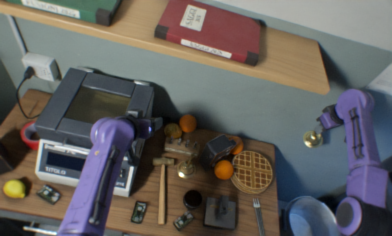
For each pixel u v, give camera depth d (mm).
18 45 917
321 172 1392
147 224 873
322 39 764
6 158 847
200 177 1018
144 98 884
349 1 669
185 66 908
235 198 999
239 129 1165
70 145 812
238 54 606
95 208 449
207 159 980
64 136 766
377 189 567
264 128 1138
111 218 858
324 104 978
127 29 602
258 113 1063
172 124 1096
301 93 947
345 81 879
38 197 844
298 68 663
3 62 995
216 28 646
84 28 578
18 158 902
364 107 697
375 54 784
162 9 680
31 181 868
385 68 820
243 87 956
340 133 1107
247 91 970
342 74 857
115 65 941
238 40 637
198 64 894
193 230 895
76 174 826
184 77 950
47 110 774
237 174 1021
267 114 1062
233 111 1071
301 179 1481
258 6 707
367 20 703
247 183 1009
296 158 1306
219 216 918
